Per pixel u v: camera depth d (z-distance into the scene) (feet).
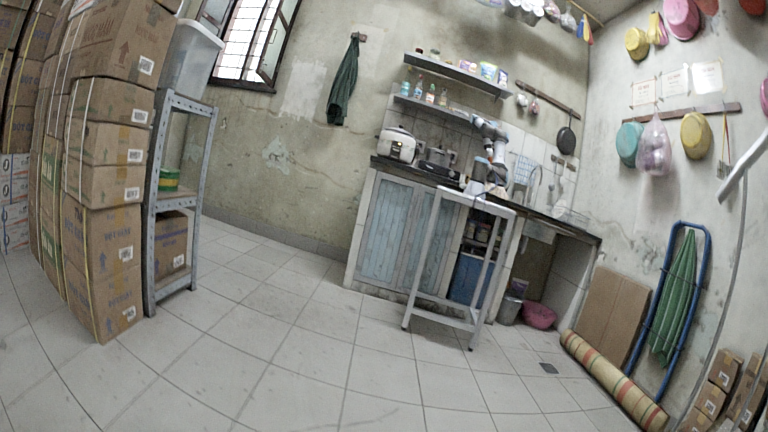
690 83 2.576
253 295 4.307
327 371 3.186
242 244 6.334
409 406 2.954
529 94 6.910
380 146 5.828
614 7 4.650
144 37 1.581
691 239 2.655
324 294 5.304
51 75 1.192
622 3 4.272
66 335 1.333
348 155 7.186
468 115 6.996
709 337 1.829
